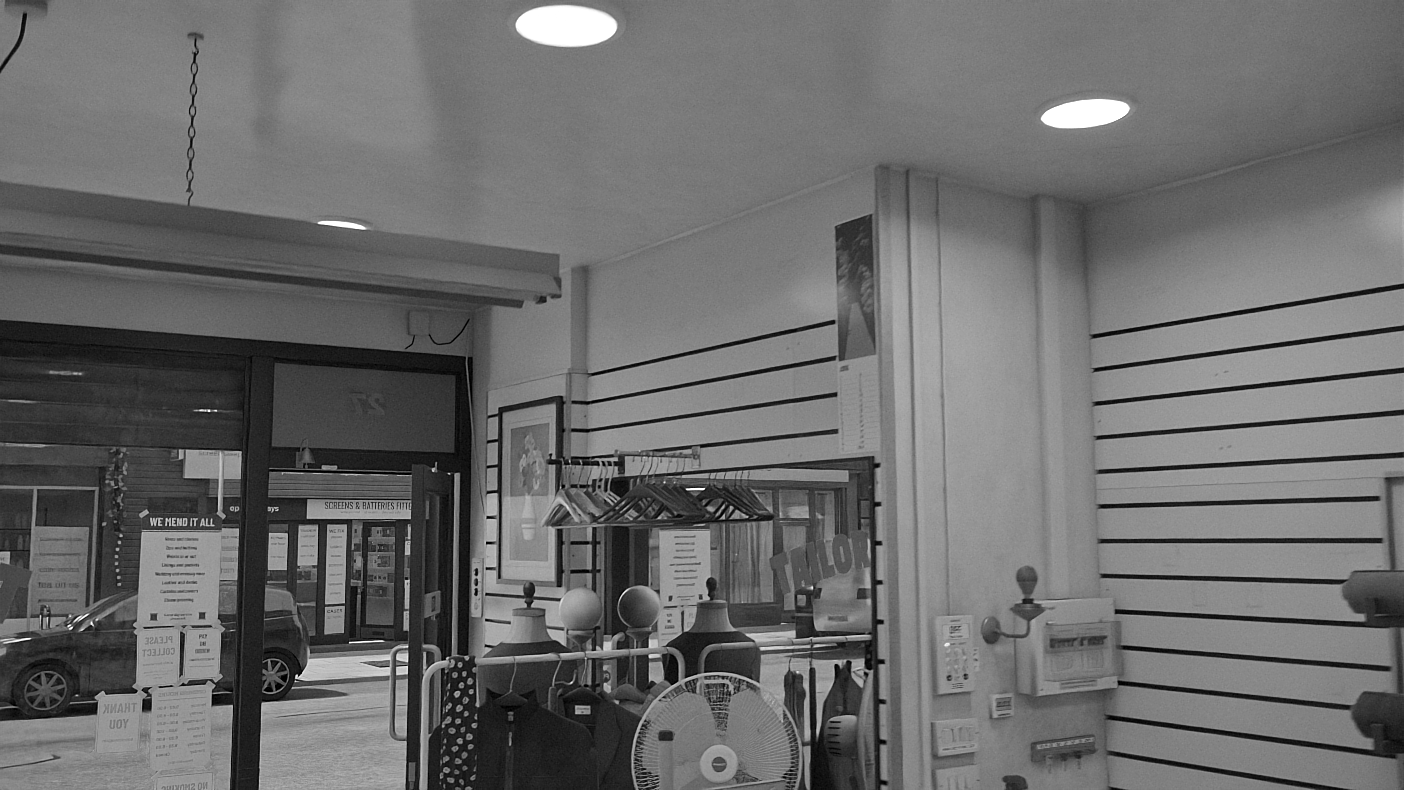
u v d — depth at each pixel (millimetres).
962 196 3587
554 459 4282
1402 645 3039
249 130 3106
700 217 3977
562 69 2716
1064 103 2902
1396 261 3086
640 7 2401
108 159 3337
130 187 3603
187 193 3668
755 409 3808
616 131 3131
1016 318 3662
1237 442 3407
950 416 3478
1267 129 3145
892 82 2805
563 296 4727
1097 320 3809
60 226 2287
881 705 3284
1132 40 2574
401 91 2843
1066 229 3821
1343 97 2918
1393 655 3036
